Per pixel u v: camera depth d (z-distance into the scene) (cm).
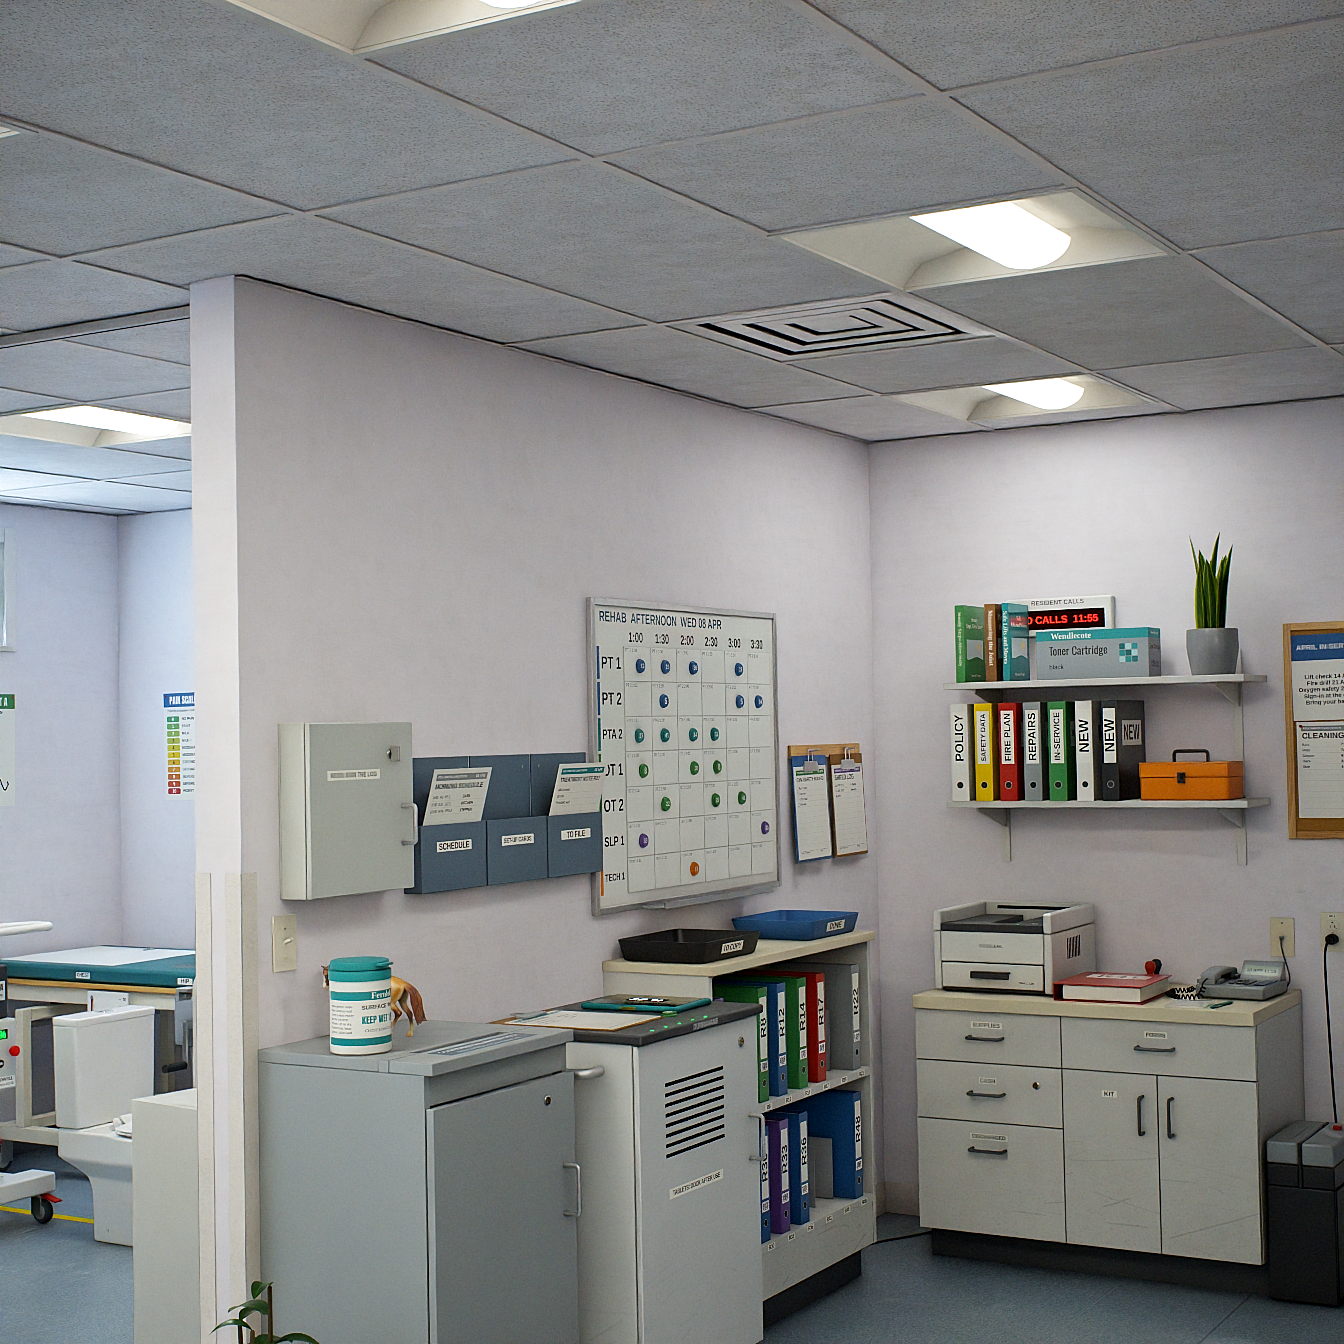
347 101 302.6
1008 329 485.8
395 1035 427.5
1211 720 613.4
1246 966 594.7
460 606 475.9
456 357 477.8
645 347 500.2
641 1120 437.4
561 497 514.1
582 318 463.8
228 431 413.3
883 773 667.4
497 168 339.8
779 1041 541.6
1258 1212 552.3
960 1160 595.9
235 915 409.6
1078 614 630.7
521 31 273.8
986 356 520.9
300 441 429.3
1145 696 623.7
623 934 532.4
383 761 436.3
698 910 566.4
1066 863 635.5
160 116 308.0
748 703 592.7
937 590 659.0
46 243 384.8
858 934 579.4
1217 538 597.7
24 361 501.8
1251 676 588.9
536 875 490.2
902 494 665.8
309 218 368.0
